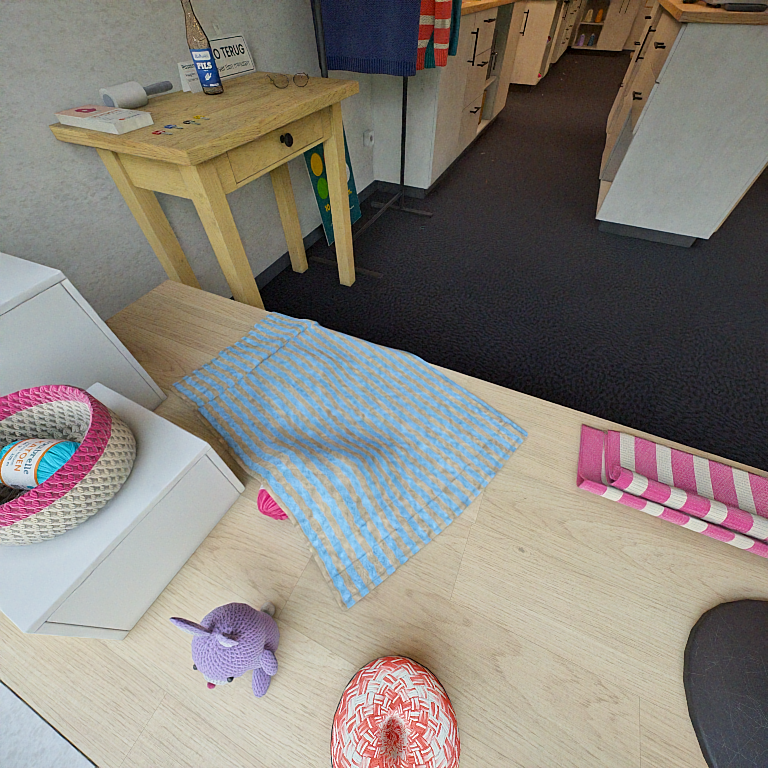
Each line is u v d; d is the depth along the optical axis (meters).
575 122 3.626
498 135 3.333
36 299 0.464
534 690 0.423
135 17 0.924
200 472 0.471
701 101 1.543
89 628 0.398
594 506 0.569
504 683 0.428
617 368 1.375
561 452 0.633
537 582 0.498
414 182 2.314
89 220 0.976
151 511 0.418
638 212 1.927
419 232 2.090
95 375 0.565
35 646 0.450
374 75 1.978
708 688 0.415
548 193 2.462
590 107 4.030
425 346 1.454
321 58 1.177
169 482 0.428
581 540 0.535
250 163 0.945
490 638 0.456
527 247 1.978
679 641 0.455
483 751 0.390
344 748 0.331
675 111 1.597
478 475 0.600
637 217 1.945
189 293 0.944
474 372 1.360
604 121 3.653
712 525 0.519
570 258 1.903
